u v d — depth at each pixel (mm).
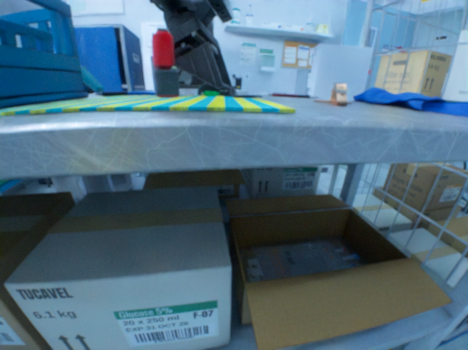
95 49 1603
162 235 318
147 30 1583
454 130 140
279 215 535
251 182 822
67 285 234
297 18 2280
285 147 120
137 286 254
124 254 278
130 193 440
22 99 226
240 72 2438
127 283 249
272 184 823
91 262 261
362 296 319
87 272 246
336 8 2293
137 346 312
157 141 106
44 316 251
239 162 119
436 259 729
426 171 932
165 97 263
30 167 99
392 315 292
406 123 133
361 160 134
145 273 251
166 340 317
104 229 324
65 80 308
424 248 787
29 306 239
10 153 94
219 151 114
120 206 391
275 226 549
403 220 972
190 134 107
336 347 353
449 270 677
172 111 142
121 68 2154
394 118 159
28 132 92
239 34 2258
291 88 2626
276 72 2509
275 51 2401
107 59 1648
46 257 263
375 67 2428
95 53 1618
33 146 95
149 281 254
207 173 765
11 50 203
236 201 599
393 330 376
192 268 262
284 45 2375
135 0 1942
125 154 106
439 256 743
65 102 200
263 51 2373
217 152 114
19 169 98
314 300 313
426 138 137
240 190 923
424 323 384
